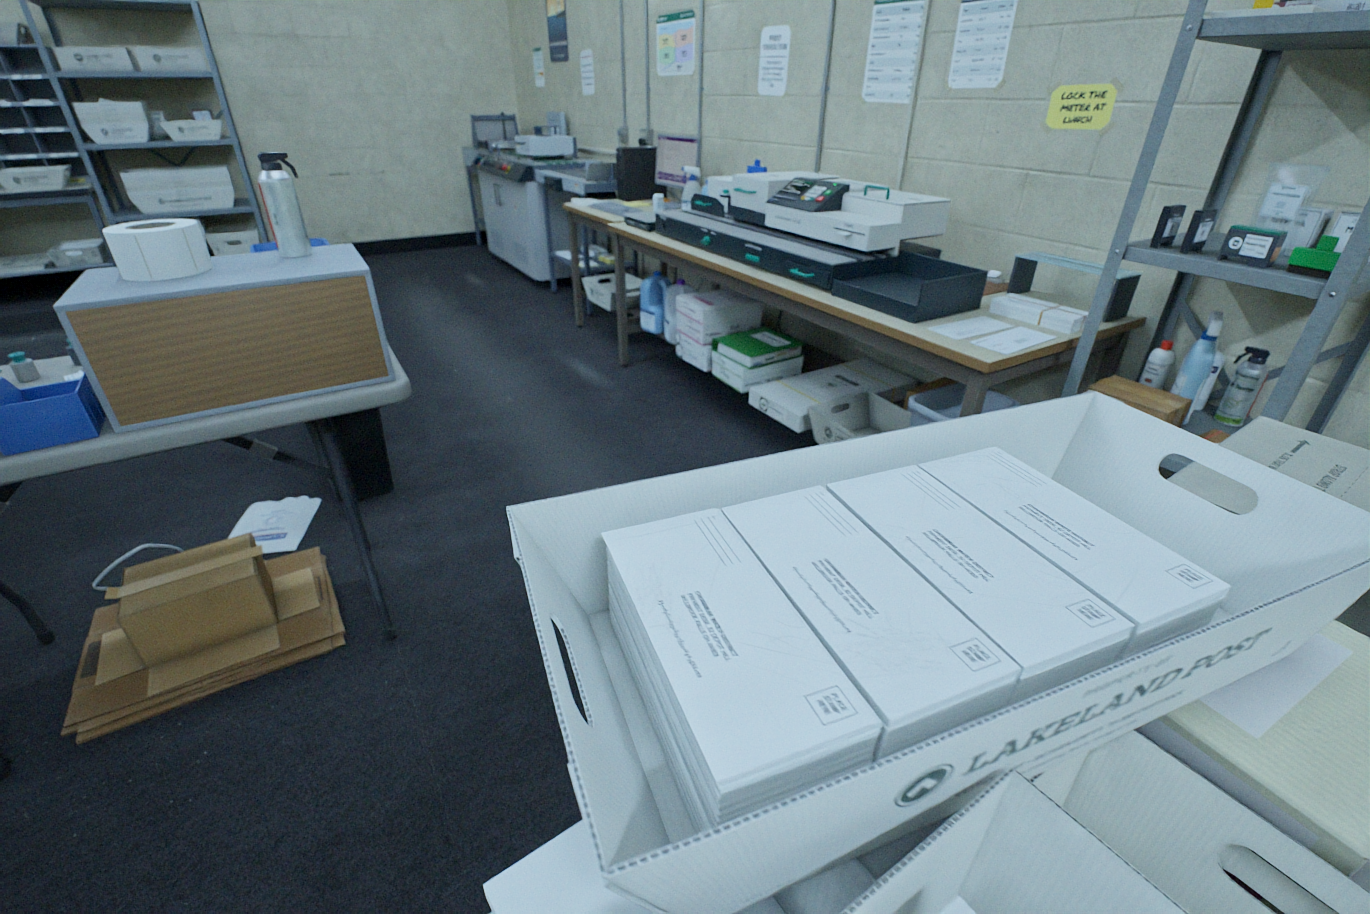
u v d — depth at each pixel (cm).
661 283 314.6
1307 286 120.8
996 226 220.8
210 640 161.5
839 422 228.0
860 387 249.0
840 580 45.0
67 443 111.5
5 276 413.2
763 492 57.4
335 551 202.4
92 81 433.3
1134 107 176.3
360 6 493.0
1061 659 39.7
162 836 123.3
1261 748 44.5
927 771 33.1
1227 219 165.1
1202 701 48.0
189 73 415.2
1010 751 36.8
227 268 125.0
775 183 235.6
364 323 129.1
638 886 27.5
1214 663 43.2
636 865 26.2
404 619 176.6
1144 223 181.8
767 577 45.3
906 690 36.7
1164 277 181.1
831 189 220.9
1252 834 41.5
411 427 278.3
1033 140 202.4
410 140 551.3
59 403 108.3
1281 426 97.0
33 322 400.6
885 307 182.1
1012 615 42.1
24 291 461.2
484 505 226.1
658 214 277.5
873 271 206.2
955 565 46.6
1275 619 42.5
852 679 37.9
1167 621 43.1
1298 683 49.4
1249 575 55.1
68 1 382.8
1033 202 207.6
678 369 340.2
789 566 46.3
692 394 311.9
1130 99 176.6
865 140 259.1
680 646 39.5
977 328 172.2
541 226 451.4
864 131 258.3
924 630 40.9
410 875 118.2
